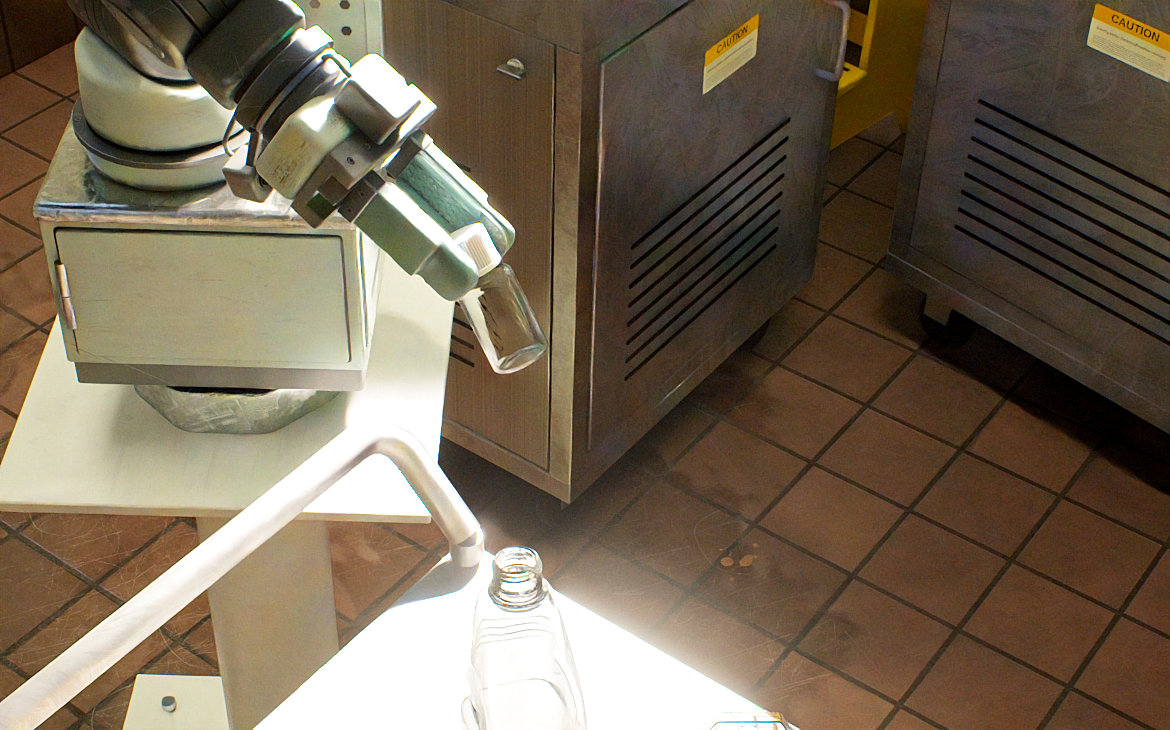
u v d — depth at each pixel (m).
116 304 1.491
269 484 1.543
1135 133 2.338
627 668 1.254
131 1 0.981
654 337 2.380
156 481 1.542
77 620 2.388
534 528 2.536
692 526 2.546
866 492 2.606
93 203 1.436
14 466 1.552
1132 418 2.741
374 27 1.544
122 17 1.004
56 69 3.429
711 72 2.215
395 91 1.003
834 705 2.308
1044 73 2.403
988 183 2.558
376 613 2.409
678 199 2.281
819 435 2.696
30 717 1.090
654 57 2.084
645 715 1.223
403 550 2.498
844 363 2.824
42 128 3.275
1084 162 2.419
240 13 1.008
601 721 1.218
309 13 1.540
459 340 2.345
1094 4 2.299
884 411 2.741
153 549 2.488
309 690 1.232
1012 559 2.511
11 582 2.436
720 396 2.758
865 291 2.965
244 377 1.550
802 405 2.747
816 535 2.538
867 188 3.190
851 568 2.491
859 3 3.577
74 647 1.126
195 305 1.490
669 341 2.423
